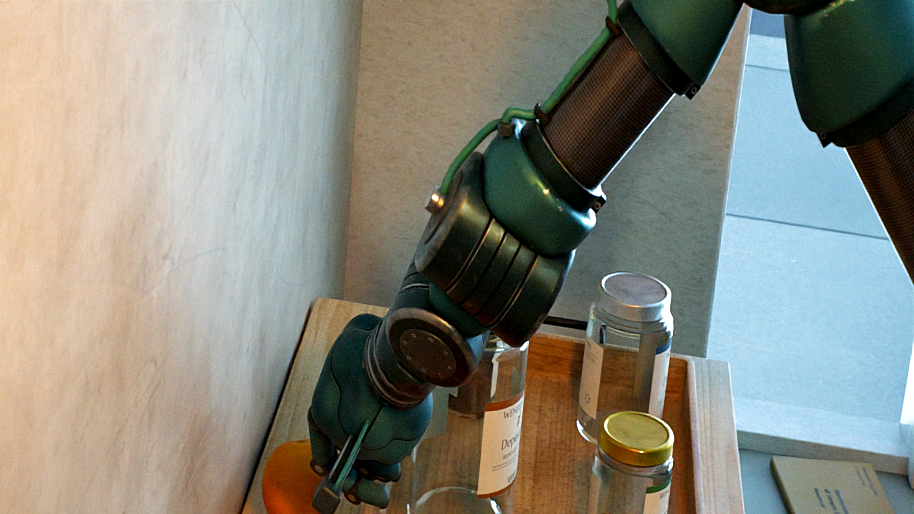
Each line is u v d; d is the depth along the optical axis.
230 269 1.481
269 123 1.606
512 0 2.223
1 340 0.866
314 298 2.052
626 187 2.278
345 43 2.103
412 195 2.308
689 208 2.278
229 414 1.547
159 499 1.283
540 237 1.231
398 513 1.649
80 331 1.014
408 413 1.429
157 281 1.204
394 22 2.246
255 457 1.722
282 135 1.690
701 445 1.838
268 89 1.582
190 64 1.240
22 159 0.870
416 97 2.271
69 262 0.975
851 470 2.598
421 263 1.256
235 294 1.517
